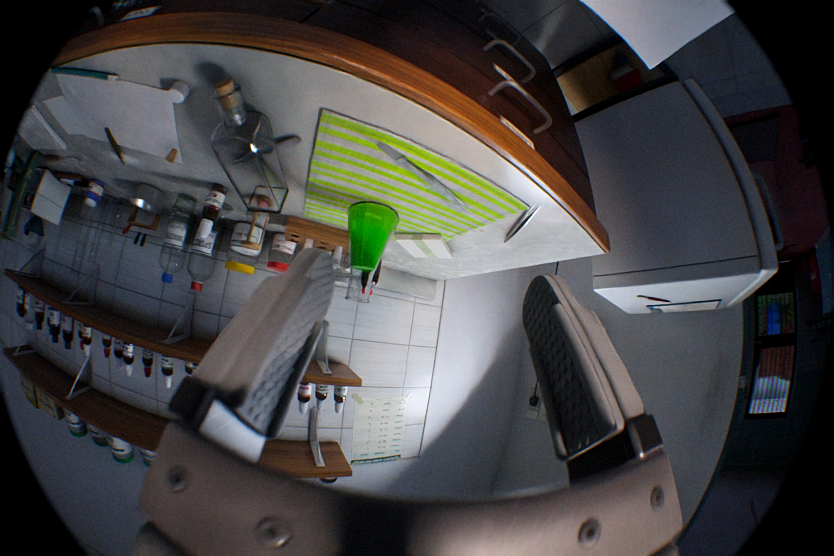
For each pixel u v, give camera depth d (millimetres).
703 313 404
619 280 365
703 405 315
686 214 236
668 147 252
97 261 286
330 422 639
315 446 570
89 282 264
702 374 358
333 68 126
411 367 795
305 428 598
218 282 521
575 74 496
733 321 282
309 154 237
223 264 531
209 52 80
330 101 160
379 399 726
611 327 743
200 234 286
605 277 394
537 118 297
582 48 440
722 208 161
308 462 482
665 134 251
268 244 589
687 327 455
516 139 208
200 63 87
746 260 119
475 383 937
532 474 824
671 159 251
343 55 118
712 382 311
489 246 454
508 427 1039
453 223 374
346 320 701
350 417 672
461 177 251
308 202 356
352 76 134
